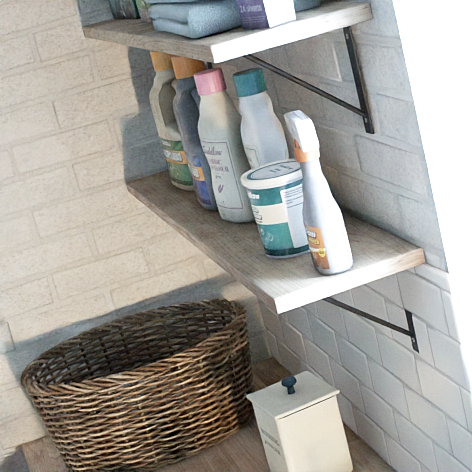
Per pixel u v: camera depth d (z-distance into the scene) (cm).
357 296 191.1
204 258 257.9
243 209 190.3
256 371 261.1
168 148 225.5
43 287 247.6
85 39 239.4
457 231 150.9
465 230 151.3
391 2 142.3
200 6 153.7
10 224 242.7
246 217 190.7
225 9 153.2
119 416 219.9
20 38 235.2
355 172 175.7
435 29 144.0
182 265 256.7
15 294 246.0
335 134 178.5
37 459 243.0
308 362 236.3
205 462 223.3
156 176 245.4
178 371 219.4
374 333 189.0
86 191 246.5
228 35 149.1
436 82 145.5
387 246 161.9
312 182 154.1
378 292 180.3
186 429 225.4
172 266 256.1
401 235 165.5
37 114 239.6
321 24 146.5
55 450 245.3
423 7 142.8
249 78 175.3
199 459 225.2
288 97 195.0
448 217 150.1
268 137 174.9
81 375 243.8
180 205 215.0
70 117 241.8
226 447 227.4
